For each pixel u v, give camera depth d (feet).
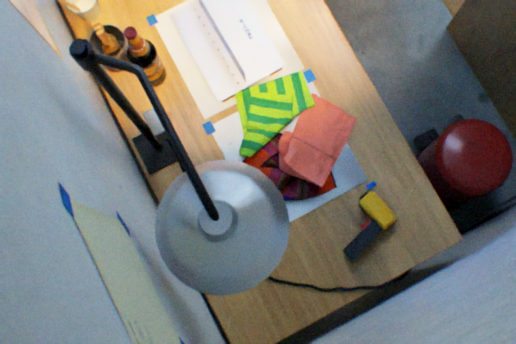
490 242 5.067
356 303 6.009
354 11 8.259
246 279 3.214
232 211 3.006
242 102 5.103
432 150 6.919
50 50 3.720
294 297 4.837
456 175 6.598
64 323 1.605
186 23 5.179
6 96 2.190
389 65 8.119
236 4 5.204
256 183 3.245
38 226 1.801
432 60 8.124
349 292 4.839
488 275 3.549
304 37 5.220
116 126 5.105
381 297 5.364
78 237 2.171
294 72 5.159
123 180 3.933
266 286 4.855
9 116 2.096
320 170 4.968
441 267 5.177
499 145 6.640
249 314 4.818
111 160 3.866
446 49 8.148
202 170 3.291
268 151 4.977
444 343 2.509
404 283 5.483
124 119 5.111
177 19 5.186
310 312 4.815
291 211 4.951
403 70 8.104
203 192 2.884
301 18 5.250
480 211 7.762
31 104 2.506
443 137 6.709
